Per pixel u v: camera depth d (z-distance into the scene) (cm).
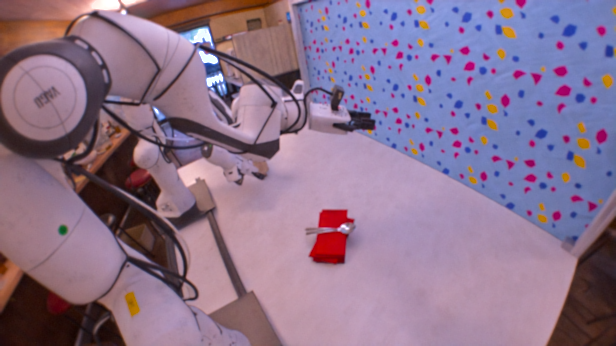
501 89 61.3
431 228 77.4
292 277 71.2
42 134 11.1
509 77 57.1
